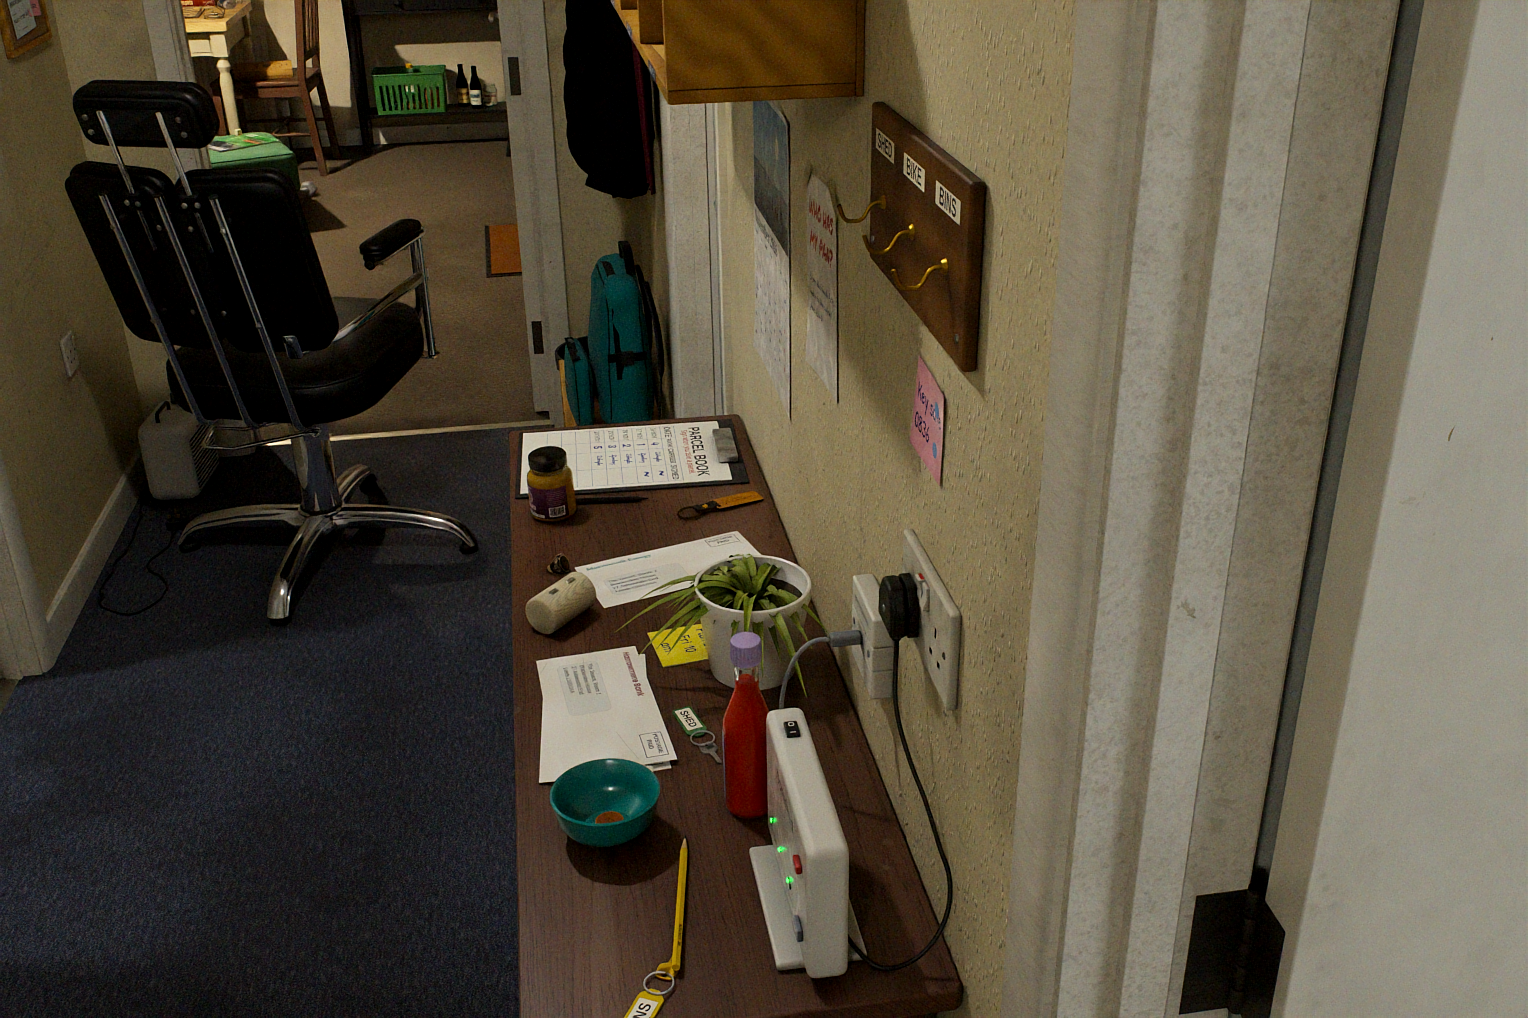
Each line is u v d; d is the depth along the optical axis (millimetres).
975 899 1113
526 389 4520
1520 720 815
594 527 1892
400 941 2346
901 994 1151
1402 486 736
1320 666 815
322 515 3477
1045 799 886
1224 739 861
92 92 2699
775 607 1497
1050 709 860
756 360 2025
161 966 2303
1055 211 815
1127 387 747
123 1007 2226
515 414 4338
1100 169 716
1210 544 784
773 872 1271
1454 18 649
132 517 3750
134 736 2871
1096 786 861
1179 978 943
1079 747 853
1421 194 685
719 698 1531
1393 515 743
